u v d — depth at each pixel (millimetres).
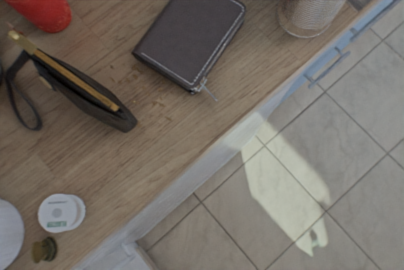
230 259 1249
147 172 420
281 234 1265
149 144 428
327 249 1253
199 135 429
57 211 383
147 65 447
